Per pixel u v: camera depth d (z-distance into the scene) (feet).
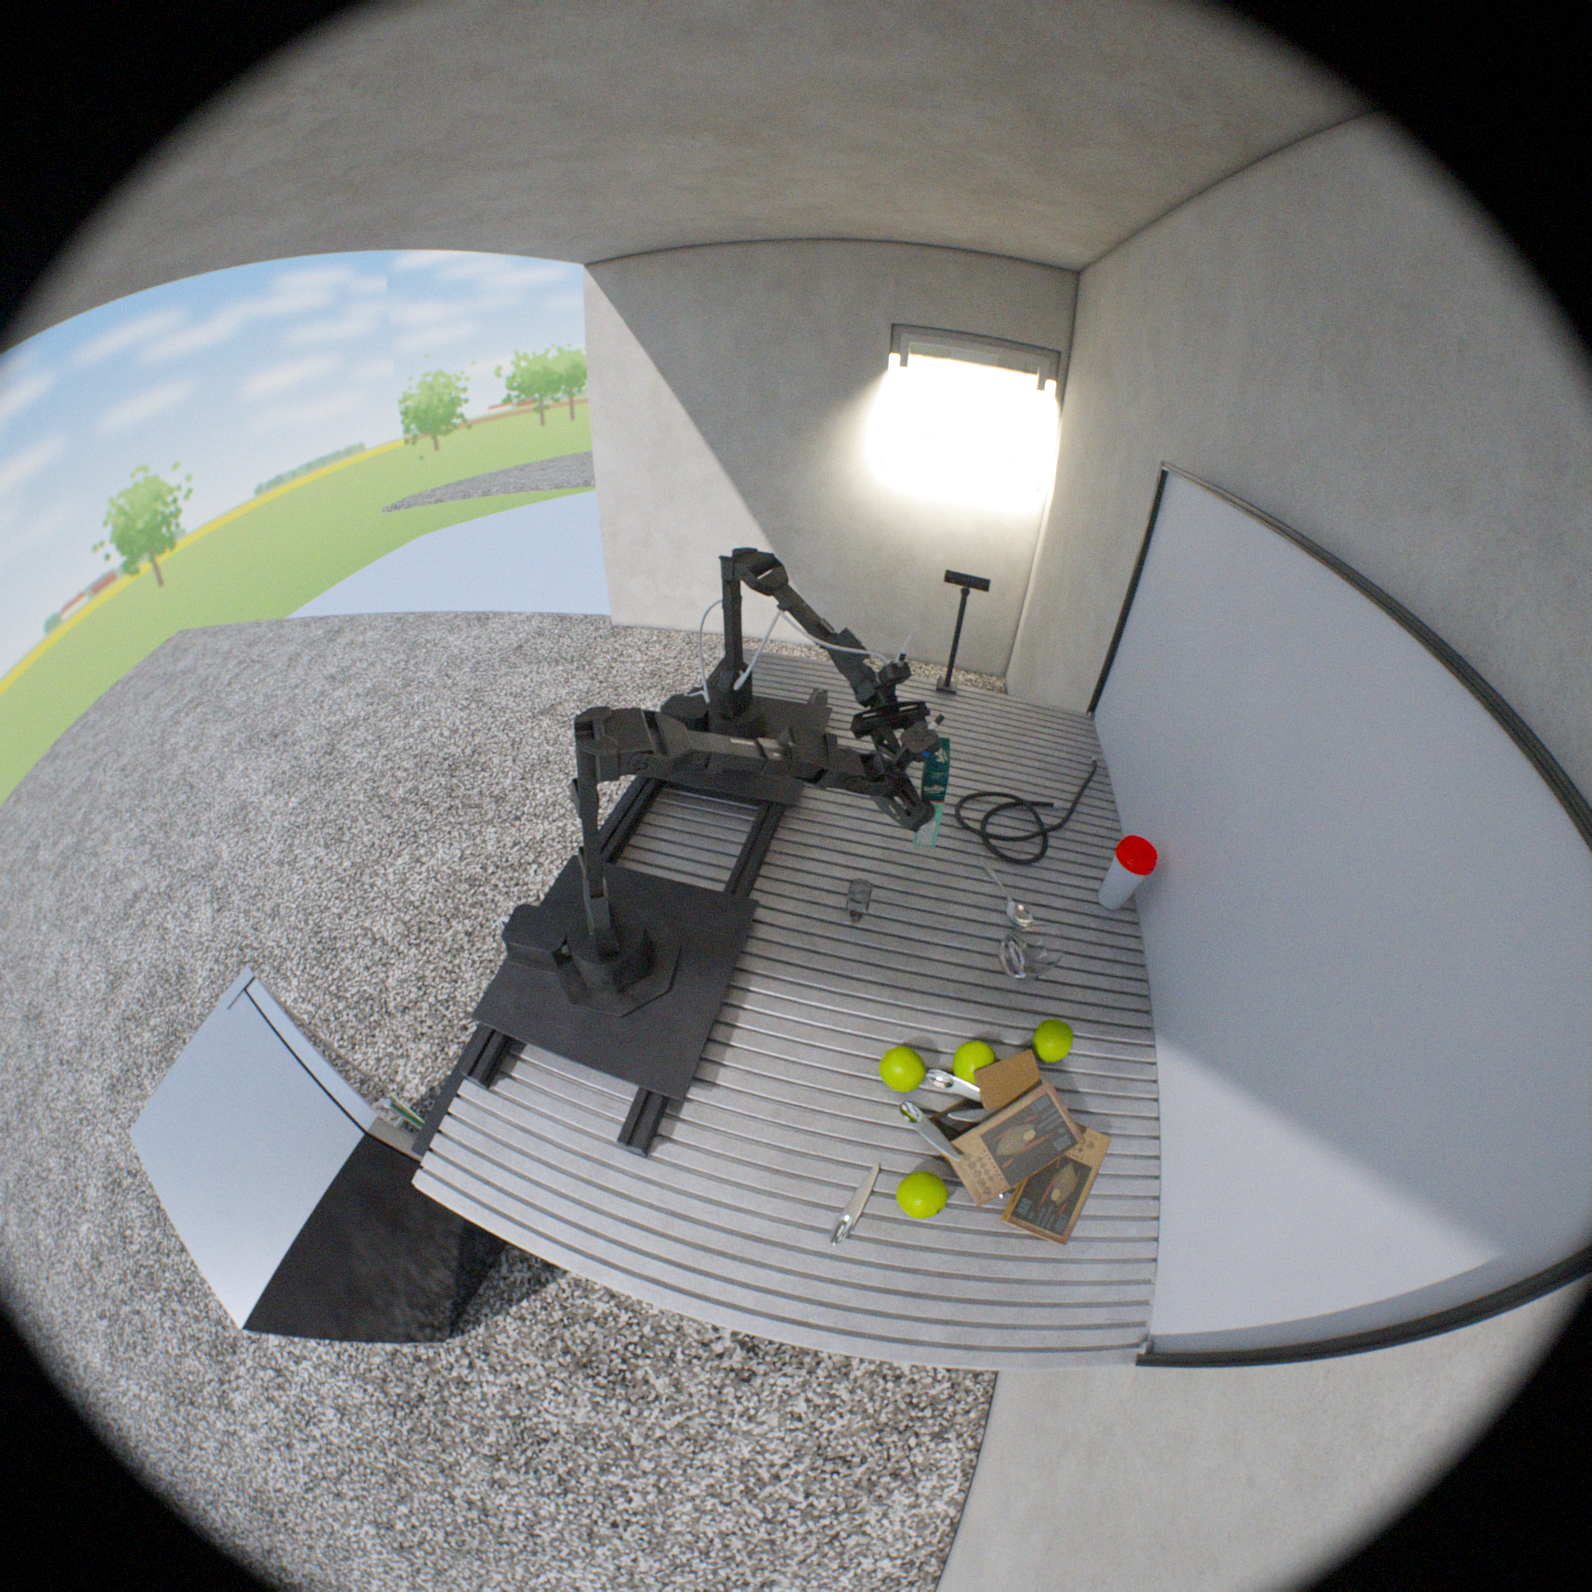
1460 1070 0.690
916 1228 2.111
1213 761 2.723
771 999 2.993
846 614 11.532
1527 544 0.553
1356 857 1.431
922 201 4.086
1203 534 2.889
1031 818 4.070
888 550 10.358
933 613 11.039
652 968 2.898
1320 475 1.789
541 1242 1.962
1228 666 2.608
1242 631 2.447
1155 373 3.764
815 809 4.088
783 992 3.027
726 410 9.003
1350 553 1.674
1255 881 2.132
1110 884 3.339
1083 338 5.977
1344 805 1.541
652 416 9.282
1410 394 0.910
